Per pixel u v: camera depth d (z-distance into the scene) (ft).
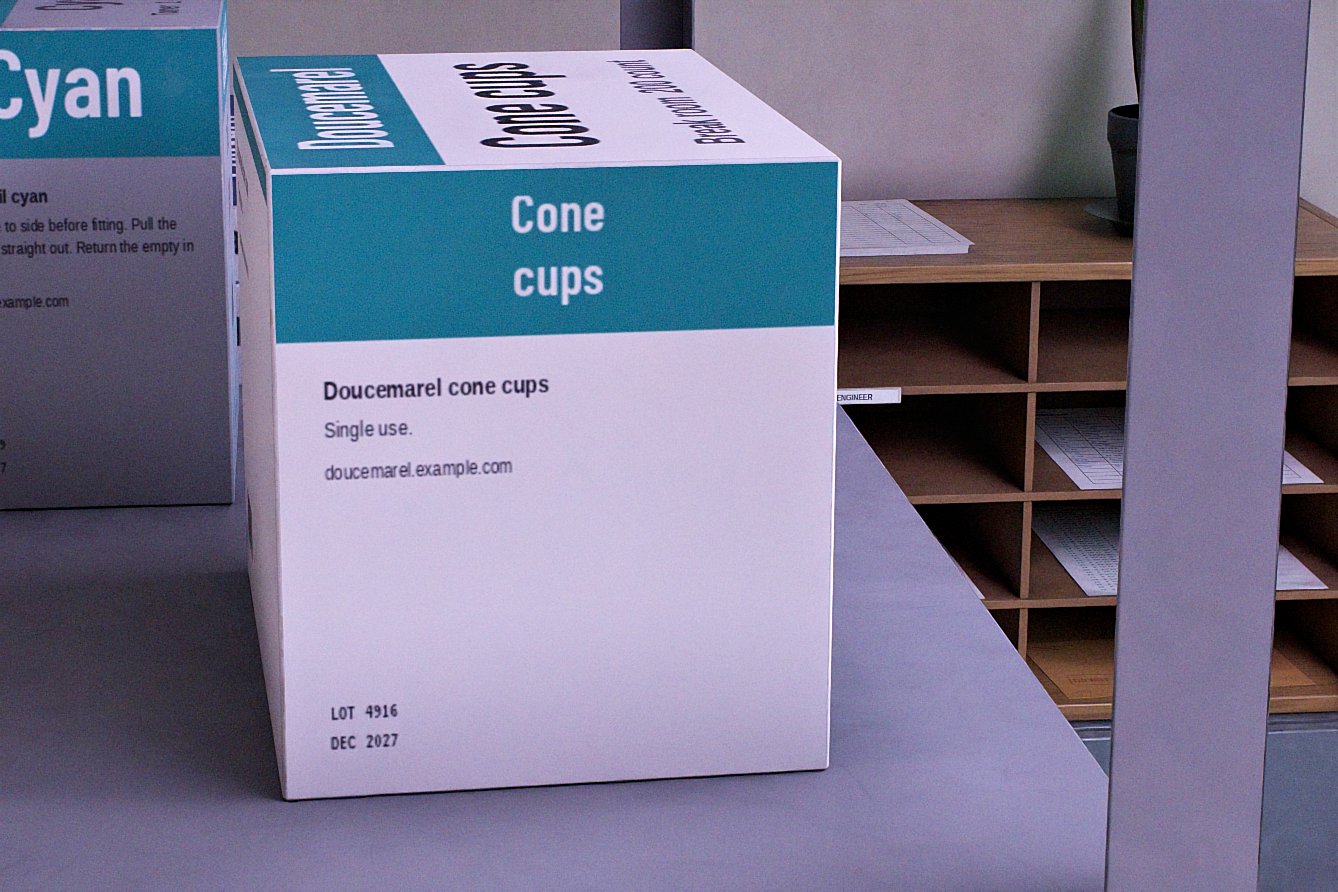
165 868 2.419
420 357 2.478
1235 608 2.198
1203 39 2.090
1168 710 2.211
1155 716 2.211
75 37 3.260
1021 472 8.746
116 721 2.740
